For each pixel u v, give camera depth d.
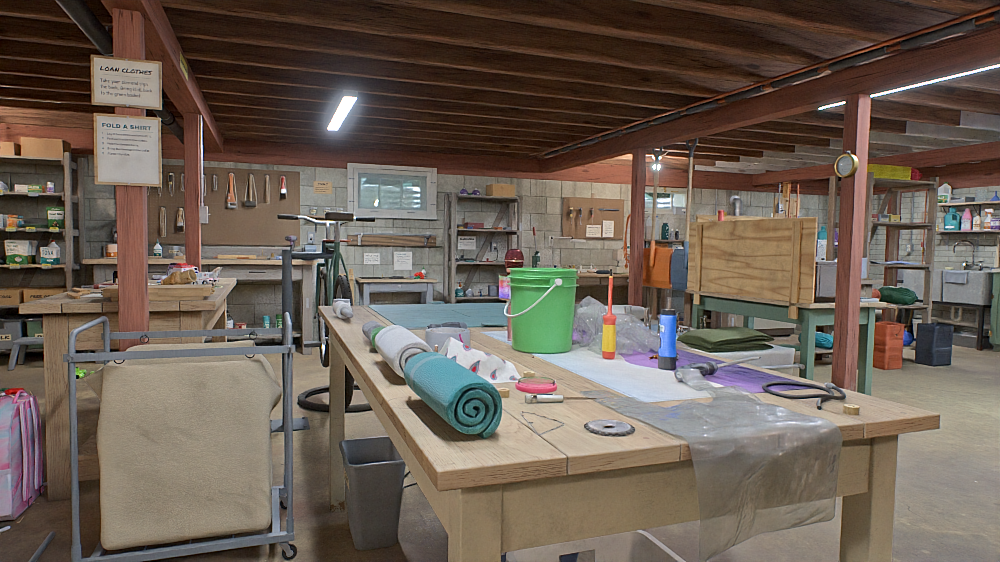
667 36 2.990
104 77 2.280
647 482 0.869
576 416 0.951
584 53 3.290
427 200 6.814
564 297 1.477
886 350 5.588
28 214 5.598
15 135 5.529
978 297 6.794
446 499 0.853
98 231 5.792
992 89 3.800
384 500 2.167
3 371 4.942
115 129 2.302
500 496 0.786
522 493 0.803
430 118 5.074
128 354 1.893
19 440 2.400
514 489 0.799
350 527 2.287
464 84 3.907
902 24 2.962
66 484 2.545
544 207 7.332
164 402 1.946
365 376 1.257
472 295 6.773
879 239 8.541
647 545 1.705
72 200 5.488
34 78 4.142
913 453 3.309
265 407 2.055
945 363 5.842
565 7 2.799
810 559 2.161
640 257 5.447
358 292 6.648
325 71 3.625
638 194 5.401
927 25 3.019
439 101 4.681
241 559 2.098
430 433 0.854
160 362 2.309
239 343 2.397
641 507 0.868
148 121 2.337
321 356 4.191
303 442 3.324
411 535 2.289
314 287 6.489
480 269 7.106
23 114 5.134
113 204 5.821
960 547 2.267
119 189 2.325
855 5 2.855
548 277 1.453
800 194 8.655
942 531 2.394
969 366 5.842
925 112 4.746
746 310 4.170
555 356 1.454
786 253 3.806
